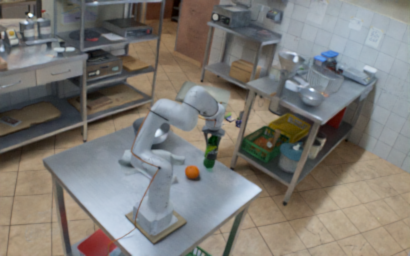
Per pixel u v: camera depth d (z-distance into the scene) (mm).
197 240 1221
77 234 2155
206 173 1580
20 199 2308
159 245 1170
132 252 1122
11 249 1925
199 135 3522
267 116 4185
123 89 3765
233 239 1692
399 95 3413
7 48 2490
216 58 5034
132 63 3452
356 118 3775
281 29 4163
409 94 3332
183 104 1114
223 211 1377
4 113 2750
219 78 5022
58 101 3174
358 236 2566
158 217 1171
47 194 2412
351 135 3957
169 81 4614
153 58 5311
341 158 3602
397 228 2708
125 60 3497
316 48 3927
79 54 2584
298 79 2497
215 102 1227
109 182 1410
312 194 2965
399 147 3577
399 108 3455
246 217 2584
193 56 5341
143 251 1134
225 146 3422
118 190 1378
